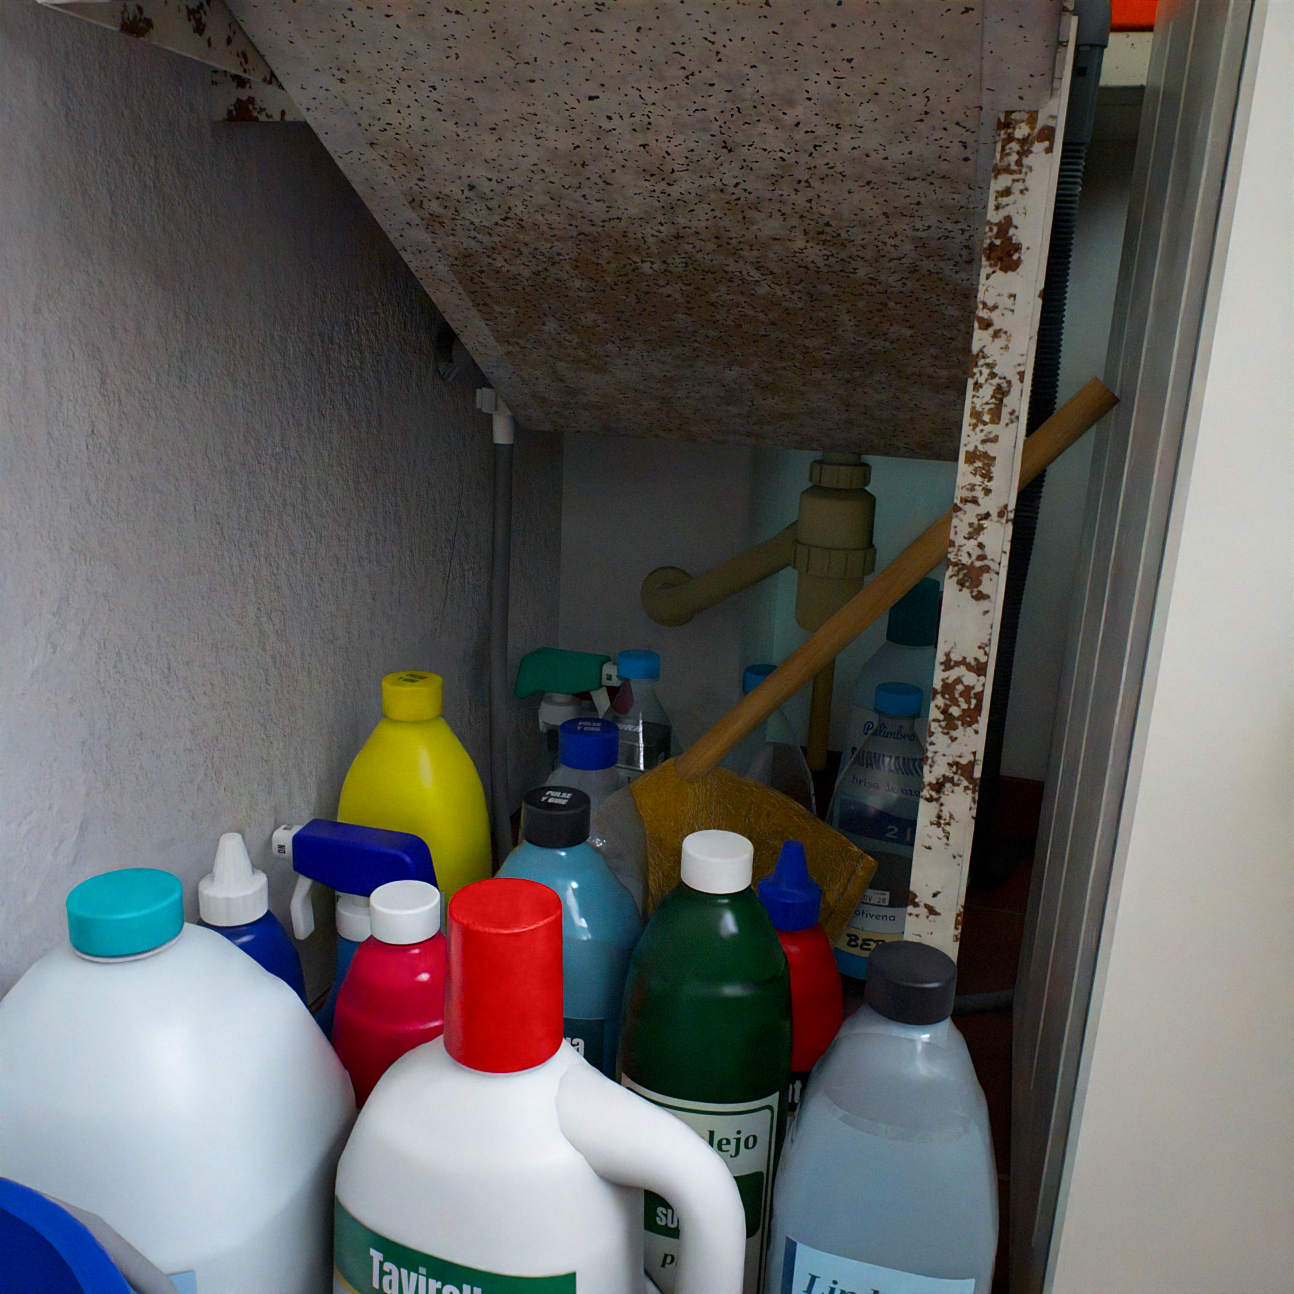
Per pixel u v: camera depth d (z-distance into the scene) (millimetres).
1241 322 387
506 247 627
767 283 614
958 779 529
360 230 792
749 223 564
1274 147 373
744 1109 578
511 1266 460
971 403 489
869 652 1361
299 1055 521
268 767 764
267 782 765
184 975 495
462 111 521
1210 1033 448
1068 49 448
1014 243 470
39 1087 466
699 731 1235
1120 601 524
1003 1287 715
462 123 530
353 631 846
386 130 545
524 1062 469
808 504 958
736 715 767
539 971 464
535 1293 461
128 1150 458
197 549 670
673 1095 578
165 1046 473
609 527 1209
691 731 1237
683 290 637
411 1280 474
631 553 1209
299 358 743
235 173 662
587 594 1234
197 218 637
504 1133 463
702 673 1218
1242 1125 453
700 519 1179
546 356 747
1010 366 481
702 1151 470
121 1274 365
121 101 575
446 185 580
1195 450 400
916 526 1310
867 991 474
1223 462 399
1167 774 429
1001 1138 847
